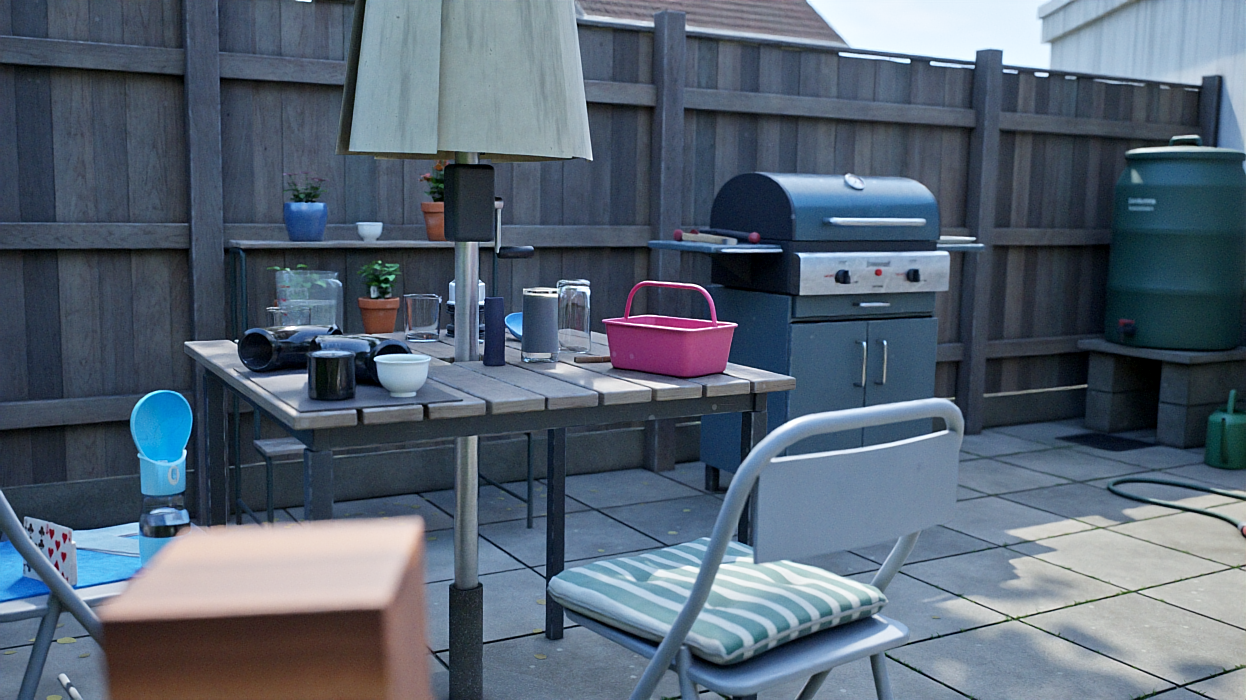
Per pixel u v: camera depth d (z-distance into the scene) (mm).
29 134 3336
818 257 3661
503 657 2626
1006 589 3158
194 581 580
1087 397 5464
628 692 2452
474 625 2185
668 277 4363
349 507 3855
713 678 1416
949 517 1533
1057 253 5555
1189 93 5897
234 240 3501
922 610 2983
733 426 3987
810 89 4702
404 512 3807
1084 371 5755
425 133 1873
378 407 1635
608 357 2131
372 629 545
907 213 3896
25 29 3299
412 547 633
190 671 544
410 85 1885
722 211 3984
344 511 3805
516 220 4124
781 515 1337
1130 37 7253
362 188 3834
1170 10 6600
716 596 1571
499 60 1898
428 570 3223
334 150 3777
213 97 3483
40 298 3400
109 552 1840
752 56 4547
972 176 5165
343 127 2050
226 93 3586
